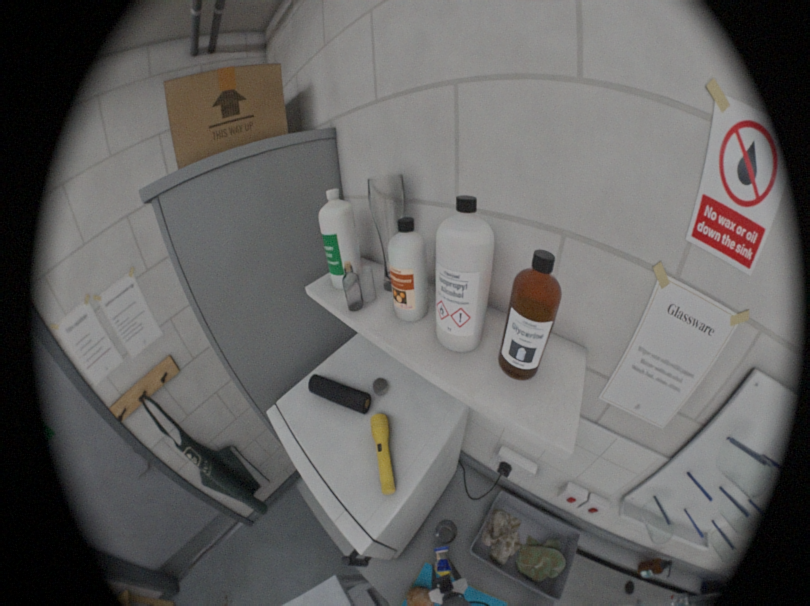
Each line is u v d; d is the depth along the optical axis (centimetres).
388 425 49.7
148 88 26.2
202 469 69.8
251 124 40.8
